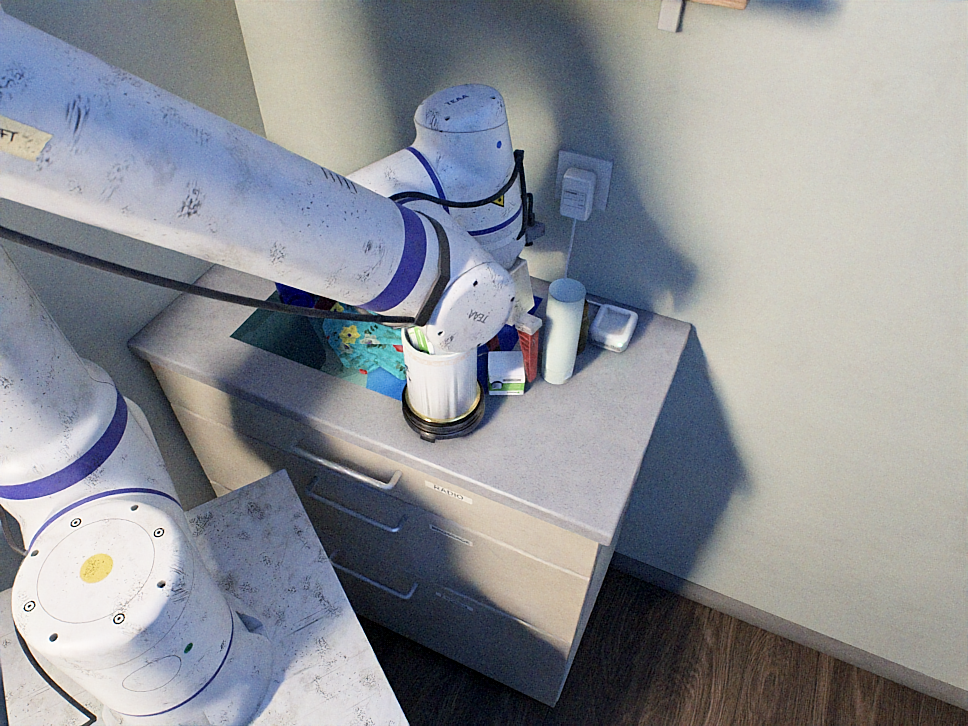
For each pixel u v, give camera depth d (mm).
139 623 599
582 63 912
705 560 1566
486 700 1548
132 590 616
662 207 1006
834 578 1411
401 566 1258
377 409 1003
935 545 1225
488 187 764
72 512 680
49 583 620
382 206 563
